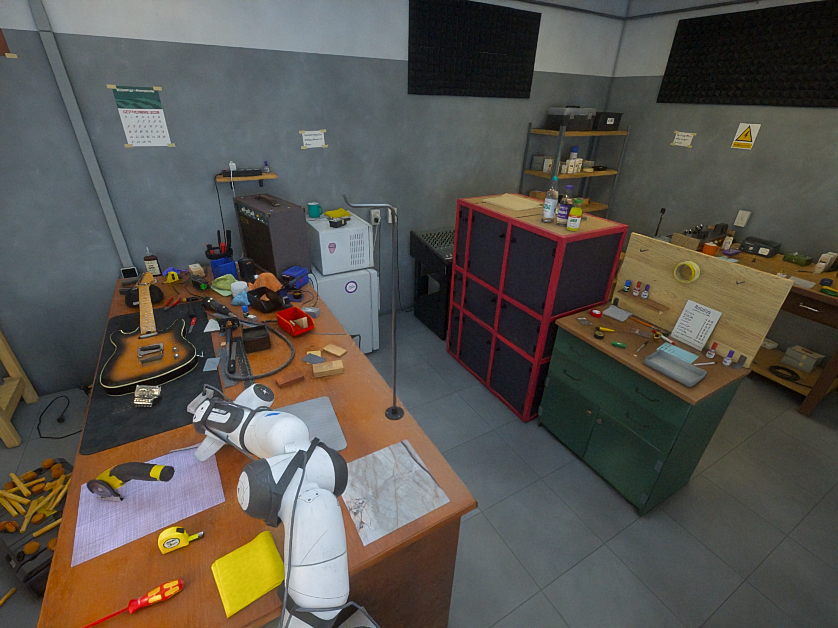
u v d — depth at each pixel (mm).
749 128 2988
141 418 1370
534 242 2066
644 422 1767
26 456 2138
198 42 2195
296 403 1458
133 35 2056
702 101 3199
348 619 1032
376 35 2625
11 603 1530
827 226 2739
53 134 2066
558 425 2257
